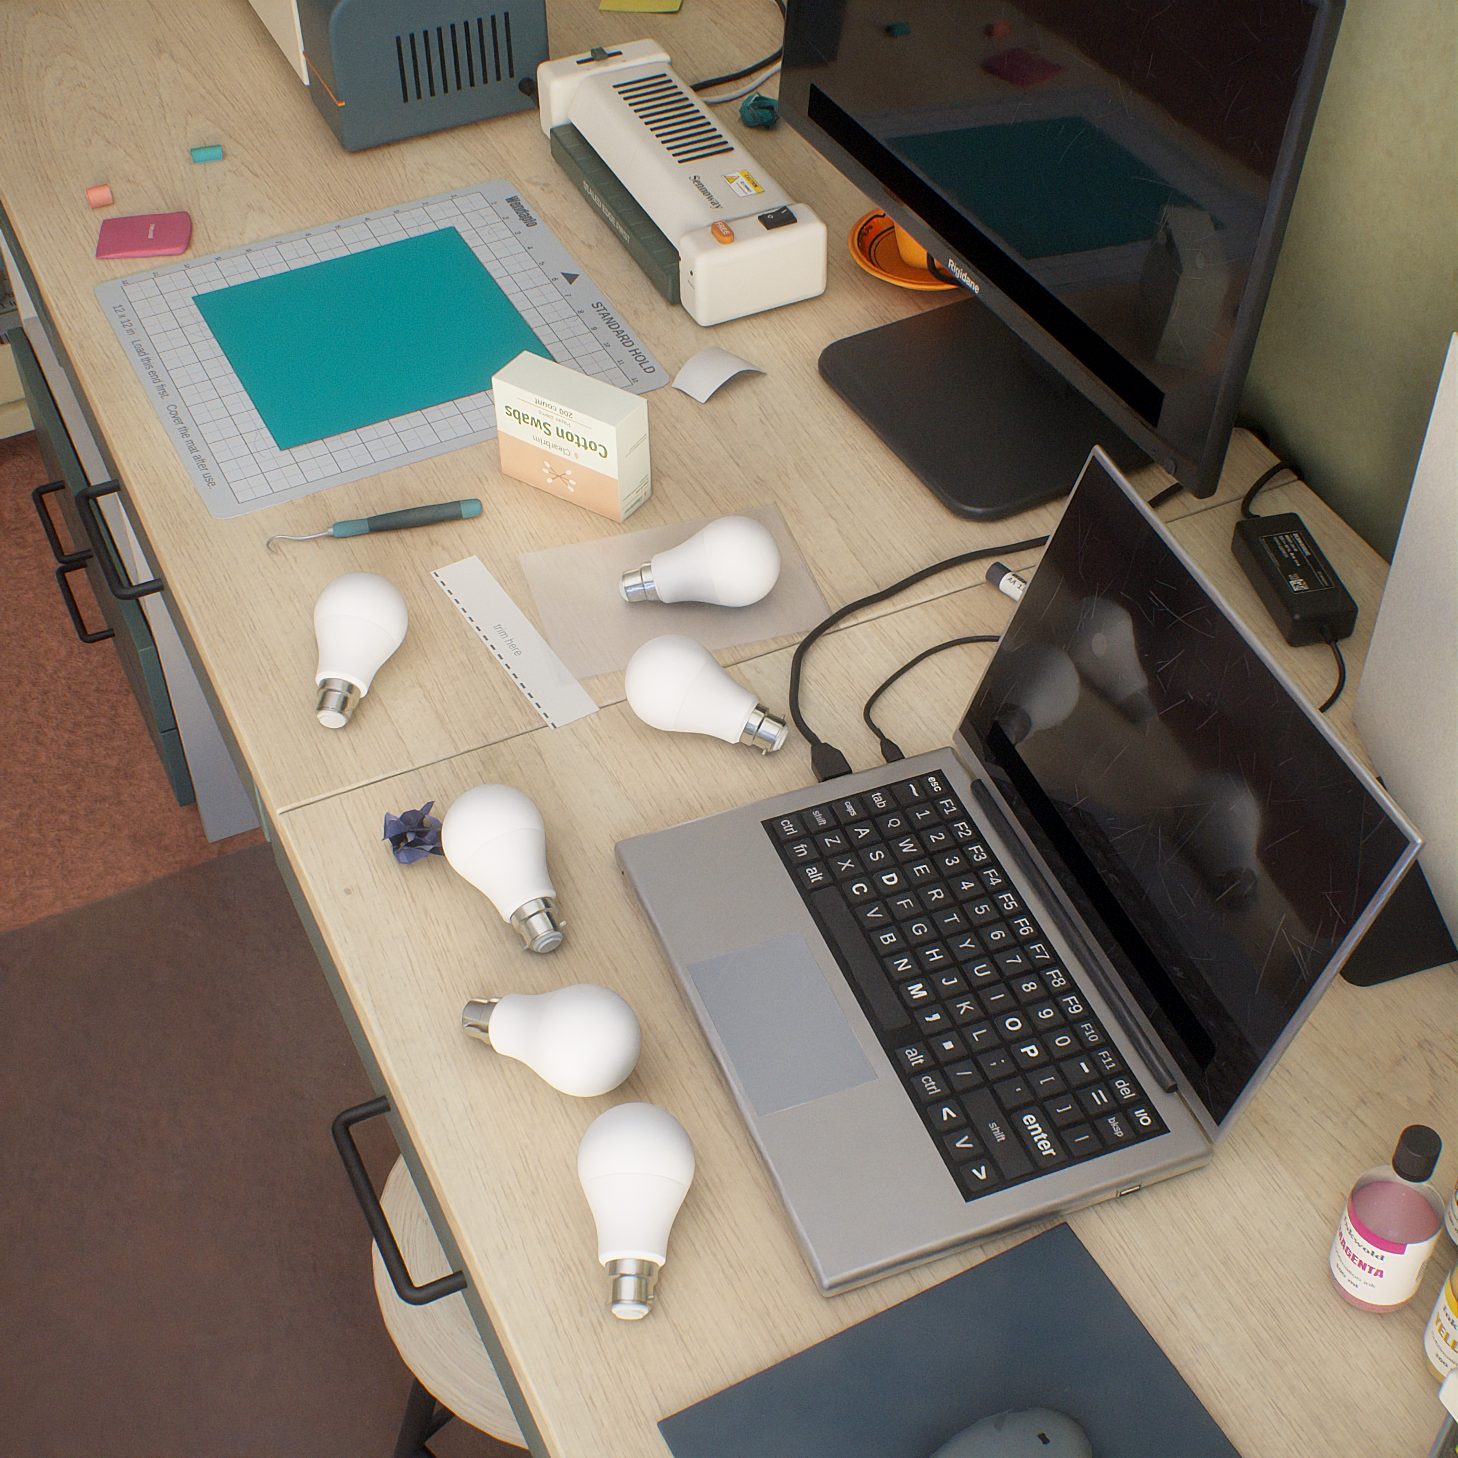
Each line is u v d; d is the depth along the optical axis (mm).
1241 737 1120
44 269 1767
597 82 1834
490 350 1679
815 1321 1093
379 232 1798
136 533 1683
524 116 1929
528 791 1352
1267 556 1458
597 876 1302
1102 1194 1130
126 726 2451
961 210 1502
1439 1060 1201
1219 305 1287
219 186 1853
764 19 2050
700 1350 1083
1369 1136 1167
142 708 2343
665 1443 1048
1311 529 1520
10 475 2772
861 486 1559
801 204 1694
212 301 1730
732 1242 1126
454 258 1769
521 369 1520
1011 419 1589
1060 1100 1165
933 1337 1083
